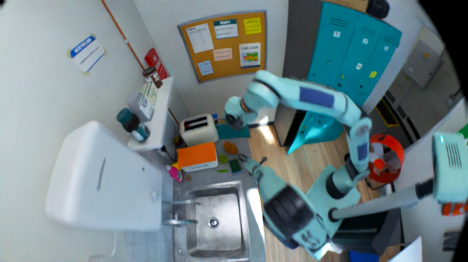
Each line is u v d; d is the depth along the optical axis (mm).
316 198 691
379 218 319
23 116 167
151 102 691
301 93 284
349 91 899
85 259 287
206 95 1592
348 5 322
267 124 2117
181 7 712
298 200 242
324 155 1743
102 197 272
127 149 390
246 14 771
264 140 2060
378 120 1670
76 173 219
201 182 1024
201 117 1030
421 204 553
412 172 762
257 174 614
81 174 228
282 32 887
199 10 749
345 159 1581
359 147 365
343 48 568
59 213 181
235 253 829
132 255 506
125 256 467
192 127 1033
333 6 344
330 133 1548
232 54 1123
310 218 235
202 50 1077
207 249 965
